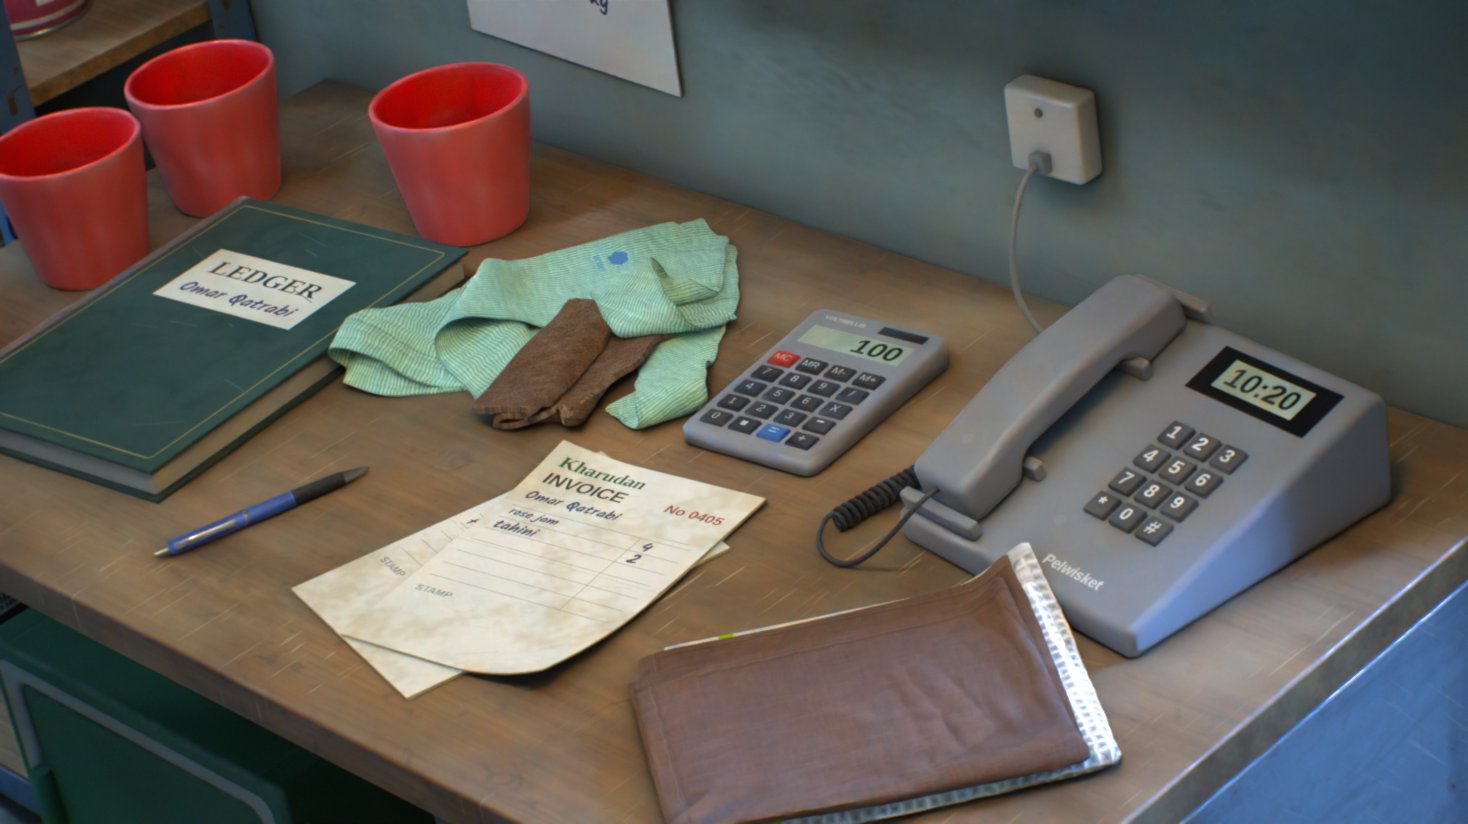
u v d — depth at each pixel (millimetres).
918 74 2139
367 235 2311
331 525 2039
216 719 2313
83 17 2625
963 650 1804
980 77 2100
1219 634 1807
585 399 2095
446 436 2109
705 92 2298
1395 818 1874
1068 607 1823
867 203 2232
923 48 2124
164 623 1972
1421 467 1916
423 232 2335
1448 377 1940
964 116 2127
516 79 2327
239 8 2636
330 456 2110
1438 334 1930
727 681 1812
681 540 1957
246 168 2405
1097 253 2098
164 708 2334
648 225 2314
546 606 1919
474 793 1784
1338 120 1909
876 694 1781
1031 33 2050
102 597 2007
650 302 2154
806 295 2196
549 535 1983
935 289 2177
